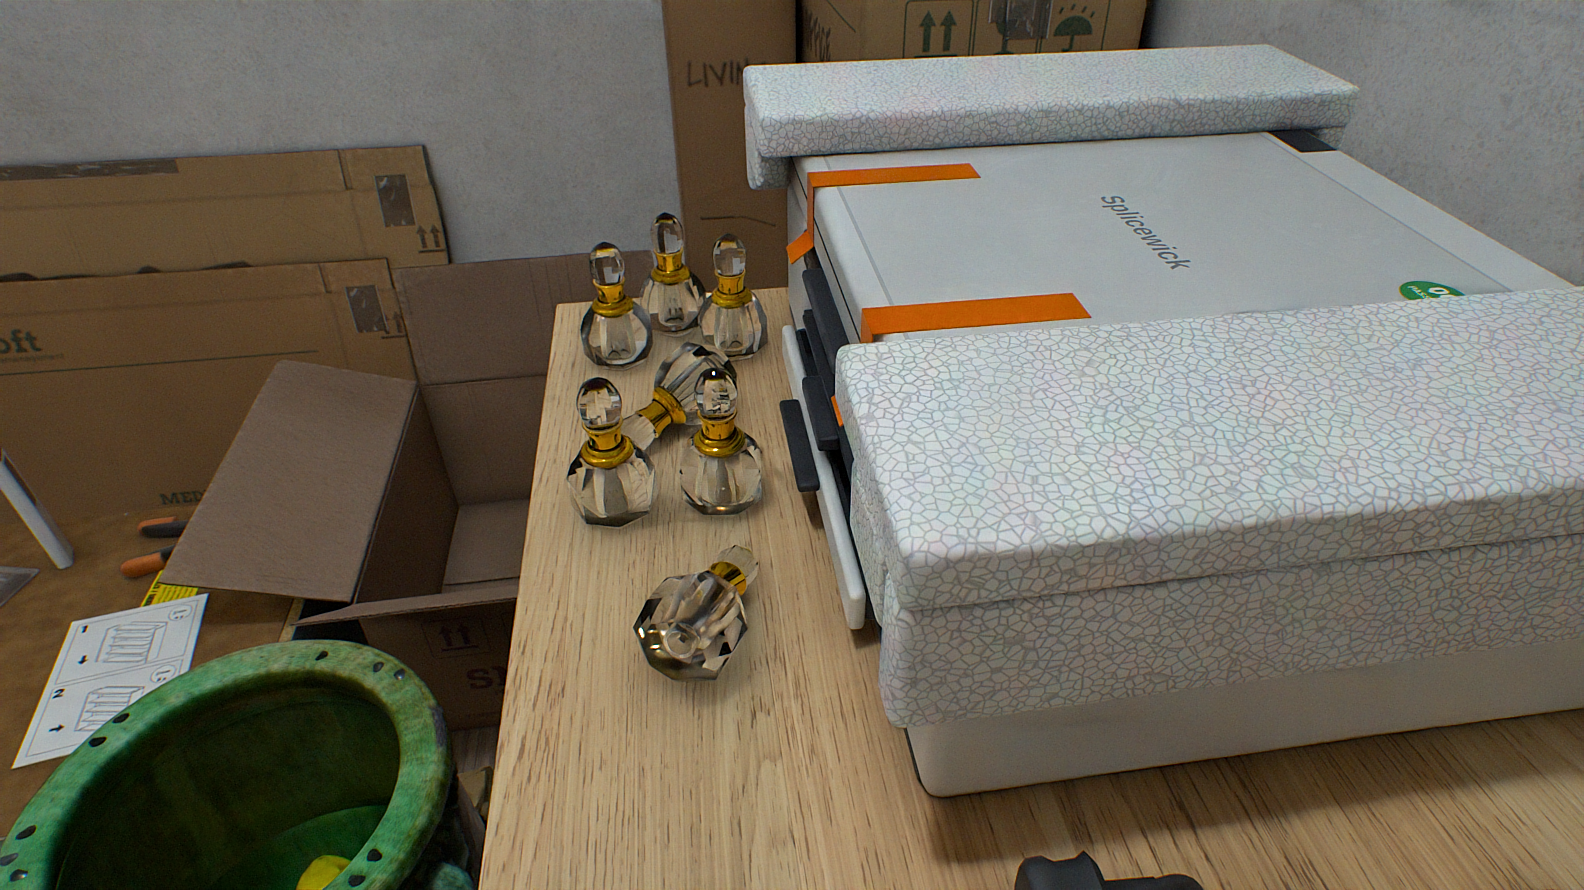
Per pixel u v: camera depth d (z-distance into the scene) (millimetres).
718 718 410
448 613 1122
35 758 972
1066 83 578
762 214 1331
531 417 1533
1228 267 432
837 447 483
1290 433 286
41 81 1244
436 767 674
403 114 1335
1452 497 265
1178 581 271
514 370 1477
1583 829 367
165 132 1303
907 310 399
